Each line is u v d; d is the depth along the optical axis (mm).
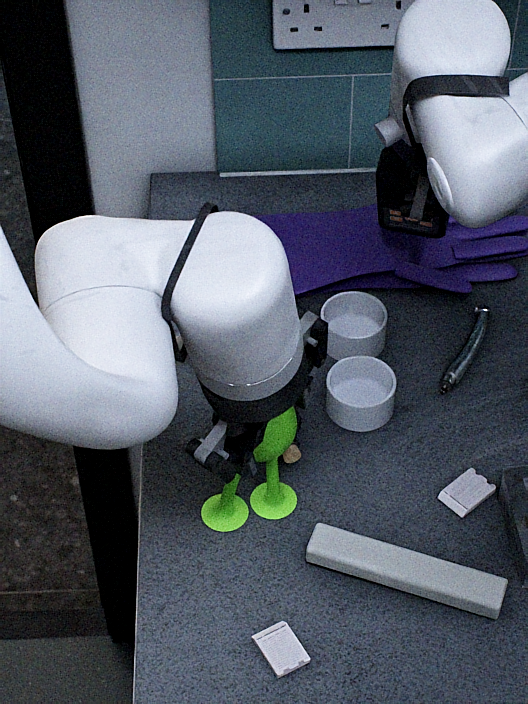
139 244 803
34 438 2376
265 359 844
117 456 1762
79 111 1371
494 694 1023
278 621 1067
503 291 1304
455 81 880
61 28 1283
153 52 1318
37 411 736
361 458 1172
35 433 767
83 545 2225
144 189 1445
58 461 2341
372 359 1202
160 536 1122
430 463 1168
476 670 1036
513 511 1092
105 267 794
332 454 1176
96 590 2167
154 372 778
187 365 1247
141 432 787
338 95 1354
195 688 1029
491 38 886
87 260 796
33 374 716
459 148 874
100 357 771
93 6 1279
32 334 707
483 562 1100
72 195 1434
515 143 870
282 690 1027
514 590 1082
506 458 1170
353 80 1341
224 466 973
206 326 791
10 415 741
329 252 1317
